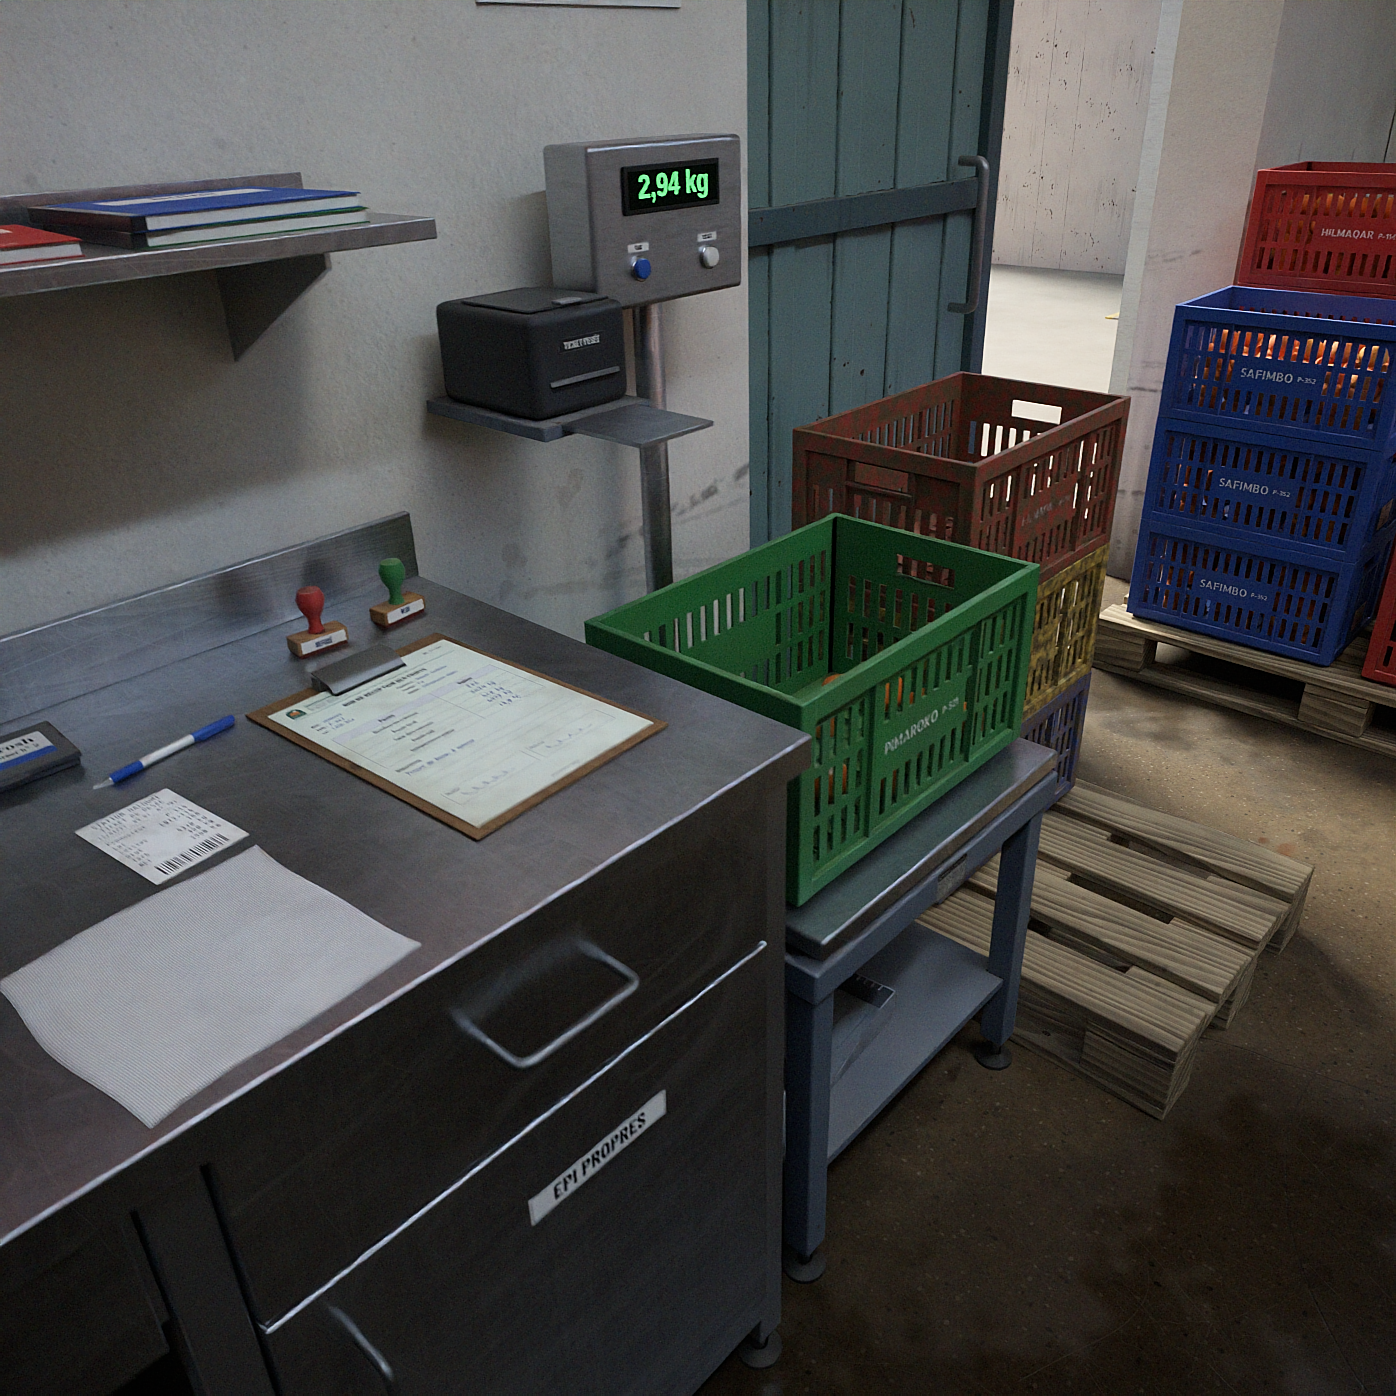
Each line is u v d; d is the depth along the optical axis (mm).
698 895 998
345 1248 806
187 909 840
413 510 1394
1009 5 2429
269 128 1135
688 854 968
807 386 2358
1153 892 2028
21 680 1099
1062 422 2037
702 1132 1129
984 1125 1770
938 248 2553
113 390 1102
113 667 1161
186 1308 733
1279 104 2973
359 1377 859
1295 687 2976
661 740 1039
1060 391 2018
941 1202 1652
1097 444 1928
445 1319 915
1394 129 3688
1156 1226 1609
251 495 1236
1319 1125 1754
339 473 1306
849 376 2439
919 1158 1720
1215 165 3034
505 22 1288
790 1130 1440
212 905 844
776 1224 1349
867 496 1786
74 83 1003
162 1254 706
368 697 1117
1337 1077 1835
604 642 1368
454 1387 952
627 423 1233
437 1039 811
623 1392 1171
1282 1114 1774
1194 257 3151
